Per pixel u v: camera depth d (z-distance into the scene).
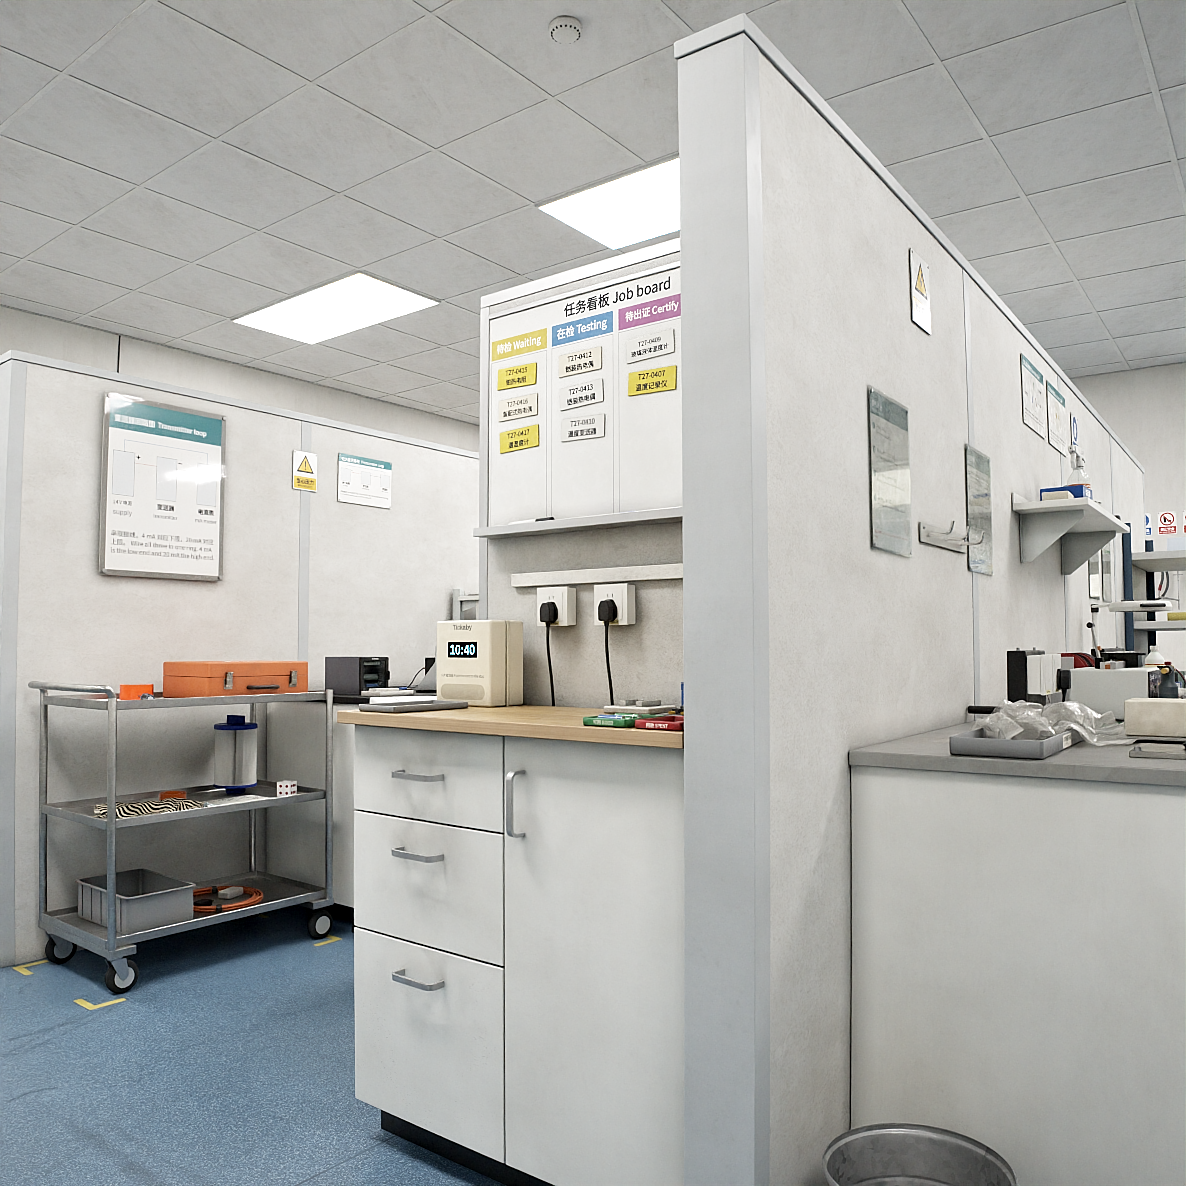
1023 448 2.802
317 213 4.290
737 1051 1.373
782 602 1.467
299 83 3.263
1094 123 3.483
